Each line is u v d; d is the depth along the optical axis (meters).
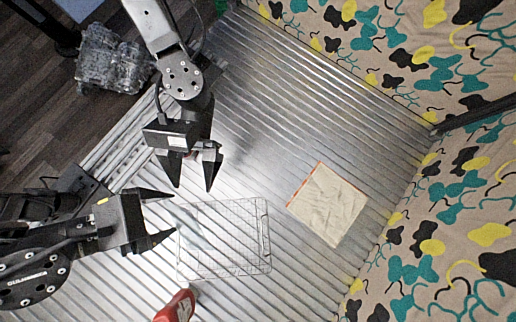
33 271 0.188
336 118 0.680
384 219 0.634
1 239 0.207
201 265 0.586
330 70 0.713
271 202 0.624
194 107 0.307
